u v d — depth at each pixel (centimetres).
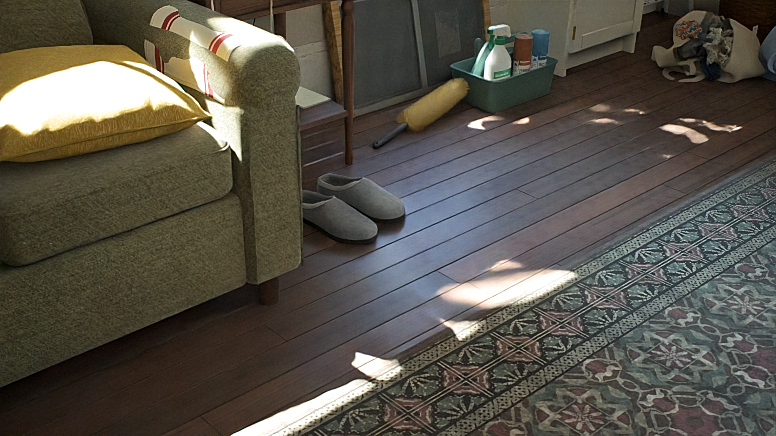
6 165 169.9
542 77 326.5
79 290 174.9
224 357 196.1
